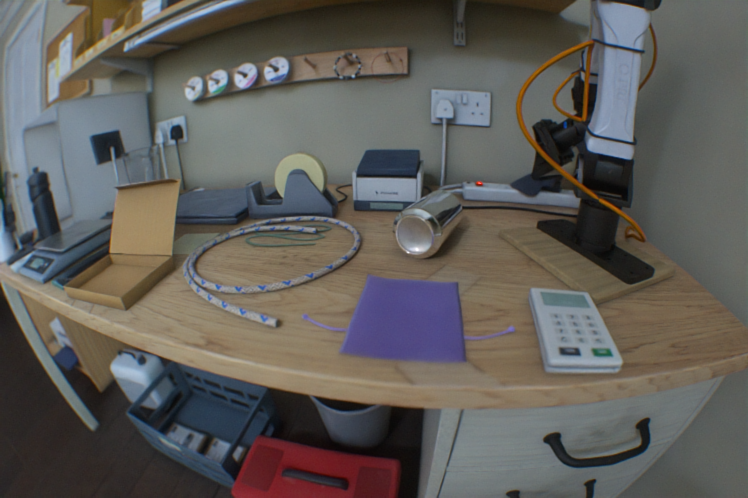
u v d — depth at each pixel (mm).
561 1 468
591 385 194
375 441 819
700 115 312
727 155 267
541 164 596
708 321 231
